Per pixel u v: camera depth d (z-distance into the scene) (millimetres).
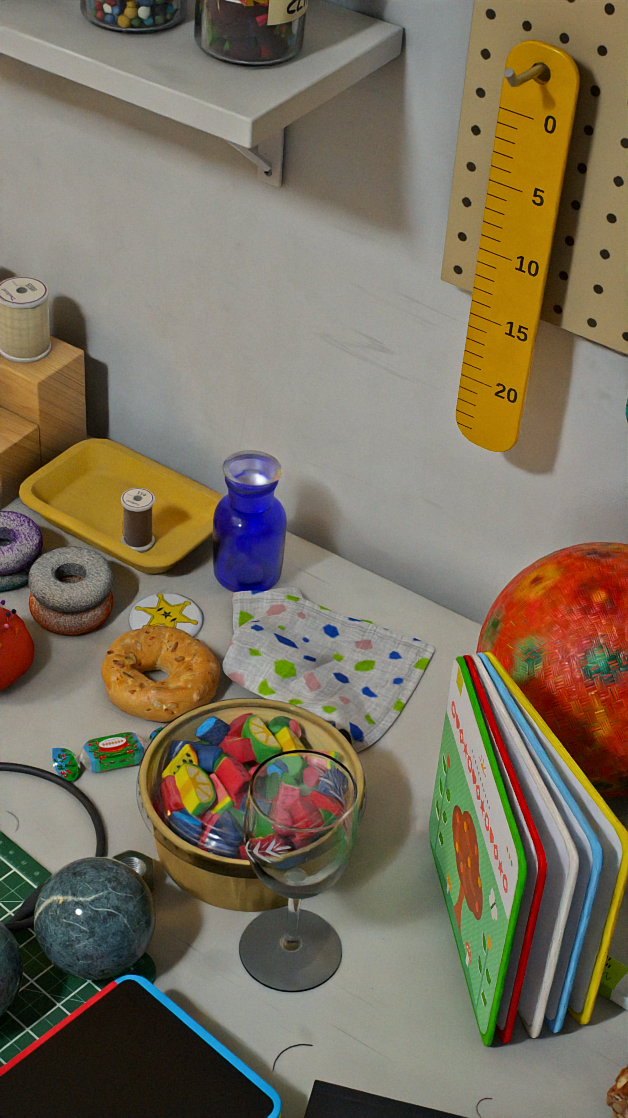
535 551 1375
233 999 1142
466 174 1199
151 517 1446
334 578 1454
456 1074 1110
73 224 1478
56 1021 1118
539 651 1194
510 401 1241
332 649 1384
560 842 1032
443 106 1211
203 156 1358
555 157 1121
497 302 1204
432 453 1383
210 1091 1044
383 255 1308
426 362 1338
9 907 1182
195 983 1150
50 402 1491
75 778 1271
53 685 1344
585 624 1185
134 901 1112
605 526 1322
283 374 1430
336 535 1493
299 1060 1111
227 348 1451
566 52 1084
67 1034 1067
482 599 1435
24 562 1400
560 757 1077
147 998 1090
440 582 1452
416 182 1257
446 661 1388
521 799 1043
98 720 1320
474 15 1133
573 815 1042
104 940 1098
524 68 1101
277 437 1472
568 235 1178
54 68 1151
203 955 1166
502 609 1236
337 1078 1103
